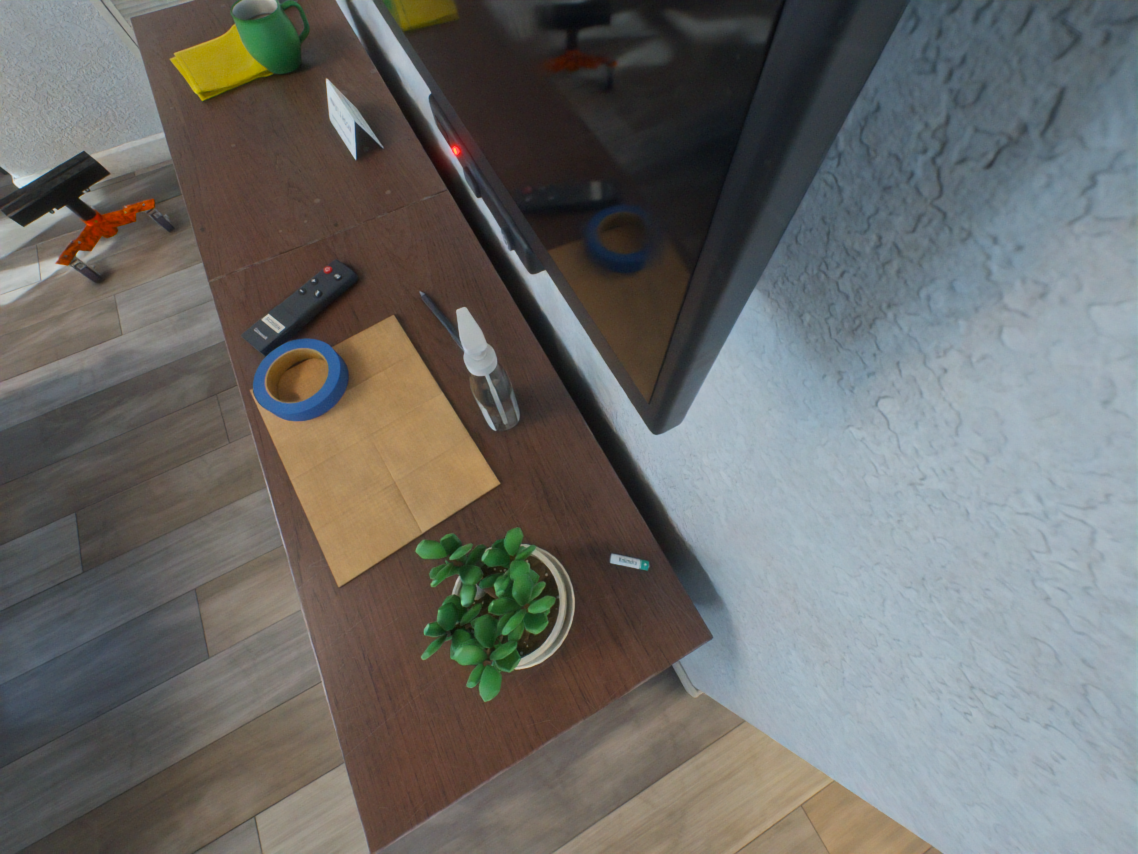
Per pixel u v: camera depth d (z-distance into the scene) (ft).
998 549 0.569
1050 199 0.378
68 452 4.482
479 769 1.510
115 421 4.599
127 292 5.204
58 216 5.654
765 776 3.417
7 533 4.195
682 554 1.953
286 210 2.463
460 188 2.770
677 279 0.377
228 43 2.971
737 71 0.233
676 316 0.407
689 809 3.350
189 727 3.596
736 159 0.262
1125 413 0.398
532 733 1.545
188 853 3.307
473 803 3.383
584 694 1.586
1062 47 0.336
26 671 3.767
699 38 0.245
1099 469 0.434
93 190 5.817
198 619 3.889
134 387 4.741
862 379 0.638
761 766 3.440
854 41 0.199
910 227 0.488
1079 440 0.438
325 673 1.624
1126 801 0.572
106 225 5.269
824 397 0.724
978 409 0.511
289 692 3.673
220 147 2.655
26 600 3.973
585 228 0.504
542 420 1.977
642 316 0.473
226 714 3.624
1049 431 0.457
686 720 3.556
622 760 3.466
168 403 4.666
